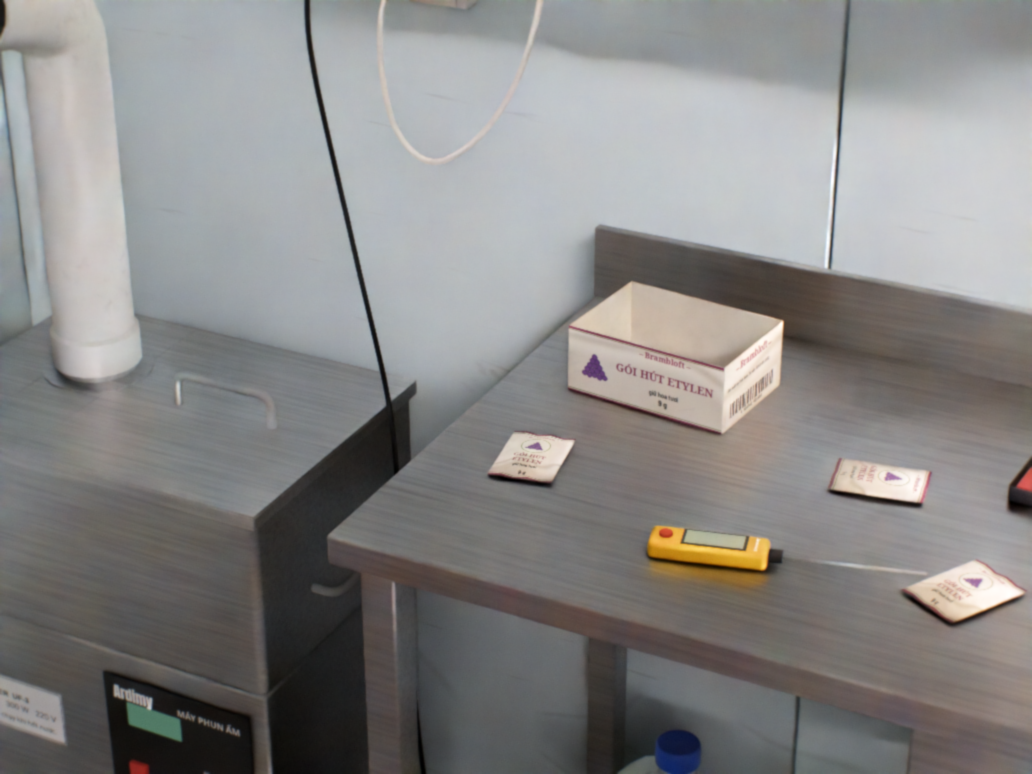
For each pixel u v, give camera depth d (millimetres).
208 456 2202
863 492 1892
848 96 2066
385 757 1952
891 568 1770
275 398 2315
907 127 2051
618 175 2224
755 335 2076
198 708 2251
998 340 2070
